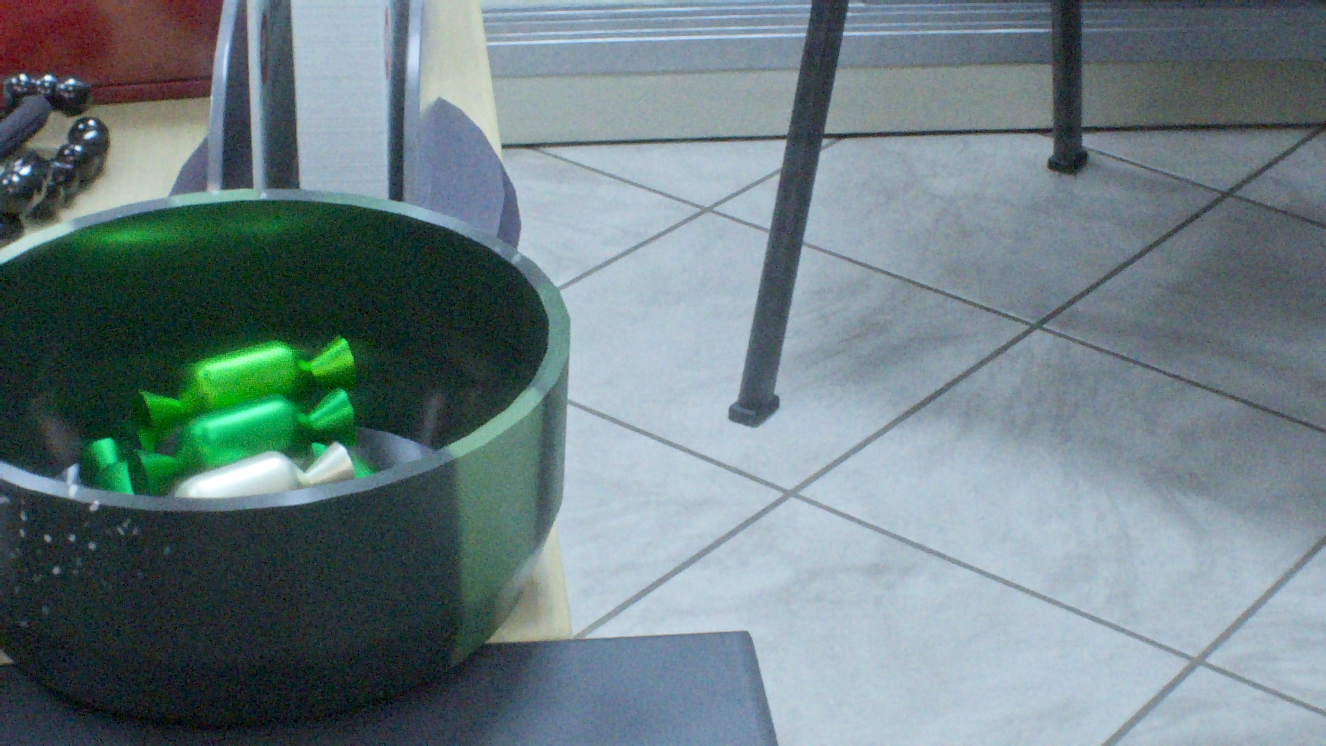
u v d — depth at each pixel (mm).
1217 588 1742
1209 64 2361
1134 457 1889
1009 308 2085
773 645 1683
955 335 2045
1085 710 1624
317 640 341
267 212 406
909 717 1617
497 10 2306
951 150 2344
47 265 394
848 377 1985
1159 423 1931
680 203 2242
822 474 1866
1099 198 2264
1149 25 2337
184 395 384
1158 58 2351
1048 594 1736
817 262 2150
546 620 379
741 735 355
